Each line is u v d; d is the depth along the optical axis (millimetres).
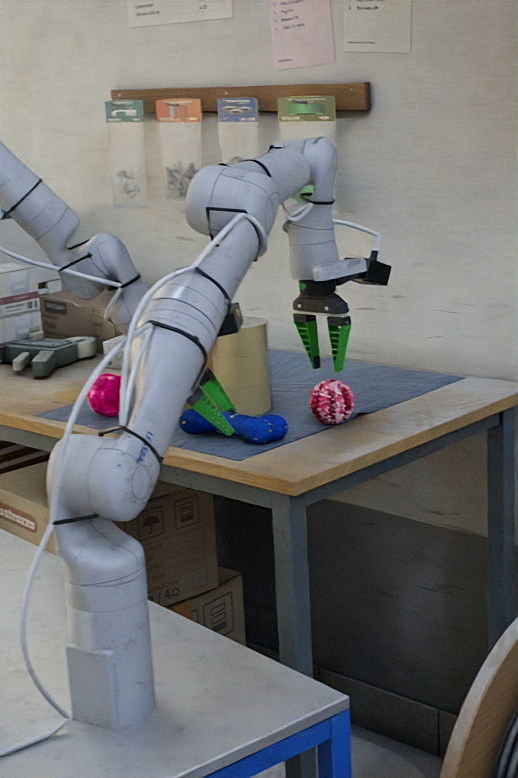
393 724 2641
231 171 1667
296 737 1509
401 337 2428
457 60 2220
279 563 1875
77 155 2933
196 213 1664
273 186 1670
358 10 2334
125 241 2886
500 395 2174
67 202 2991
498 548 2288
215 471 1894
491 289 2273
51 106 2957
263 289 2637
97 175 2902
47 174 3018
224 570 2664
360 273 2036
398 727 2634
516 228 2213
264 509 2772
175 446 1980
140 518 2428
